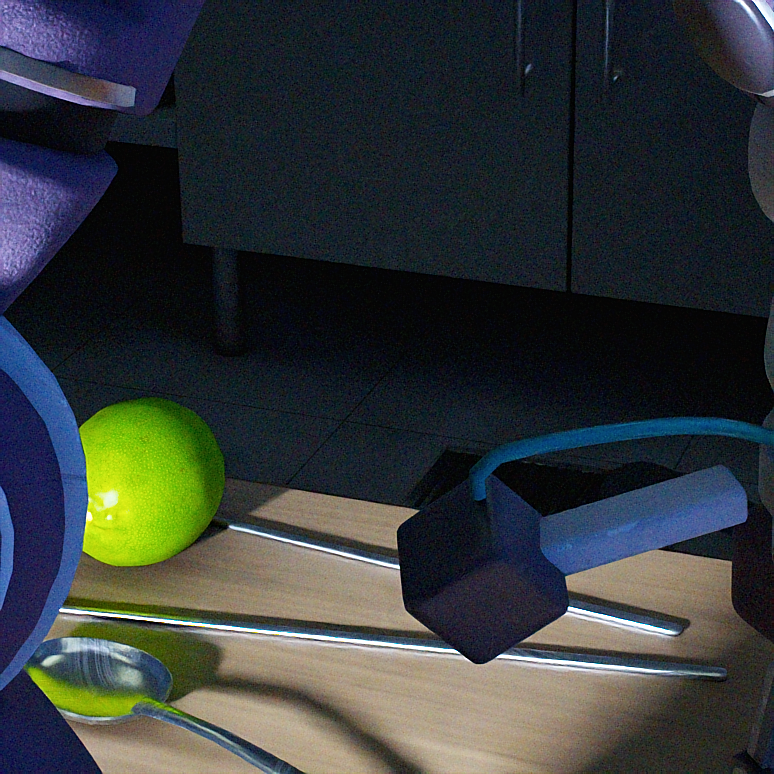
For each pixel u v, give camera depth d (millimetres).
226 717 692
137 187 3398
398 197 2592
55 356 2824
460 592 409
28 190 266
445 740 679
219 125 2640
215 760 671
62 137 270
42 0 257
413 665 718
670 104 2425
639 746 674
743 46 359
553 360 2788
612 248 2519
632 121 2449
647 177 2469
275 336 2870
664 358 2788
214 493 769
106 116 278
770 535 451
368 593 761
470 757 670
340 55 2546
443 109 2526
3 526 271
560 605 414
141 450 749
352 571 775
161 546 756
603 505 426
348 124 2578
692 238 2479
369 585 766
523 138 2505
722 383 2718
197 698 702
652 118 2440
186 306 2966
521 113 2494
